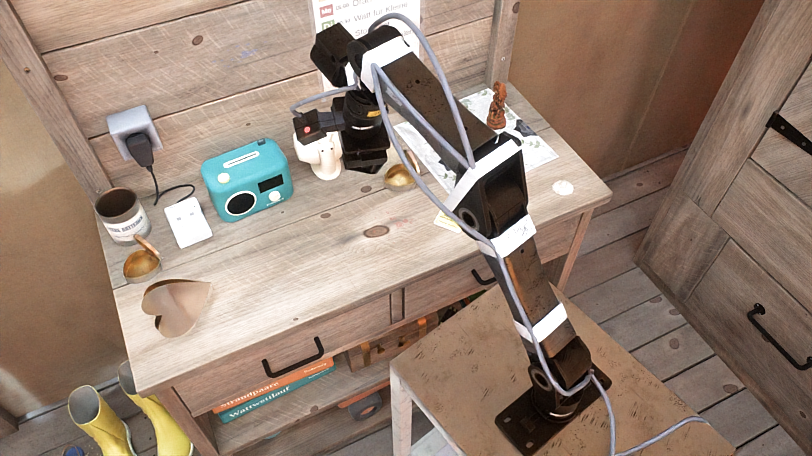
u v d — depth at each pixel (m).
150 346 1.025
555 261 1.452
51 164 1.178
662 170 2.226
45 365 1.562
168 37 1.010
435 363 1.018
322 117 0.947
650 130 2.096
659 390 0.986
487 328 1.057
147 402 1.534
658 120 2.075
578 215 1.267
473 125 0.768
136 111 1.064
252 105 1.181
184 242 1.135
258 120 1.214
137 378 0.991
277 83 1.171
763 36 1.293
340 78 0.921
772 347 1.574
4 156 1.109
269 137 1.257
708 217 1.613
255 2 1.034
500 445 0.935
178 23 1.001
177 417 1.129
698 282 1.741
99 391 1.749
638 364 1.013
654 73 1.866
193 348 1.022
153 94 1.072
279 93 1.190
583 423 0.954
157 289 1.064
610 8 1.570
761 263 1.509
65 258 1.336
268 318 1.055
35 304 1.405
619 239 2.047
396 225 1.175
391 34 0.816
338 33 0.895
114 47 0.983
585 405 0.961
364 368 1.446
